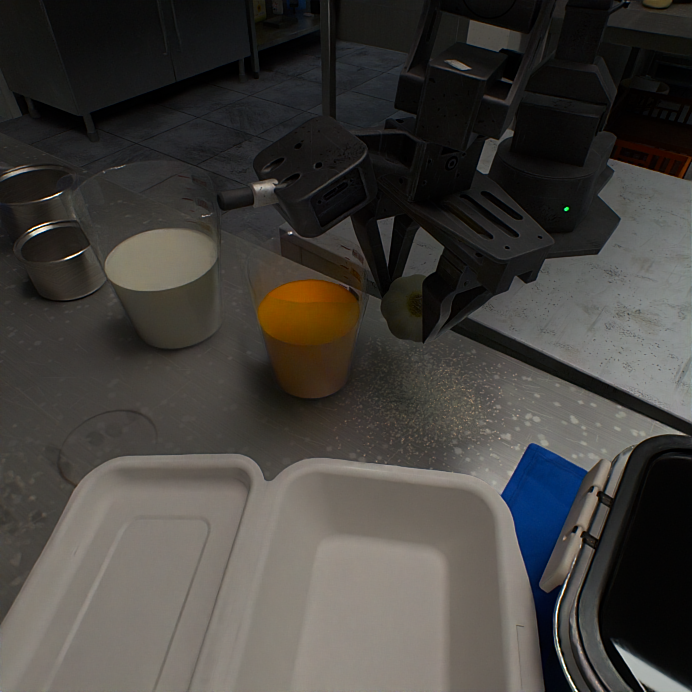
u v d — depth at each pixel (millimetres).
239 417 381
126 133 2925
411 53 250
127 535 311
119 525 316
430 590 292
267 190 239
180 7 2900
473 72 237
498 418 381
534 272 283
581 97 566
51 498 334
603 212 682
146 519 316
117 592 284
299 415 382
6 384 402
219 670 226
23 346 432
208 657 231
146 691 243
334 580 297
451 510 296
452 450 361
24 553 308
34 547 311
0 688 256
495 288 274
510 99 239
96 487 328
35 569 288
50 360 421
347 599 289
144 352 428
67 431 371
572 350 512
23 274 502
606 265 613
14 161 673
